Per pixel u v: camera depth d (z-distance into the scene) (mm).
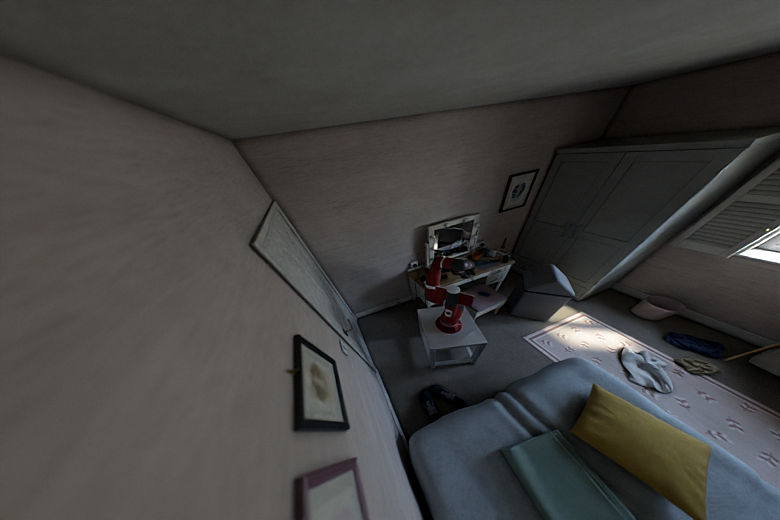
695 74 1333
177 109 451
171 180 376
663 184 1328
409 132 1244
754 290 1518
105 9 178
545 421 1050
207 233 401
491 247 2512
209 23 215
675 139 1304
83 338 163
